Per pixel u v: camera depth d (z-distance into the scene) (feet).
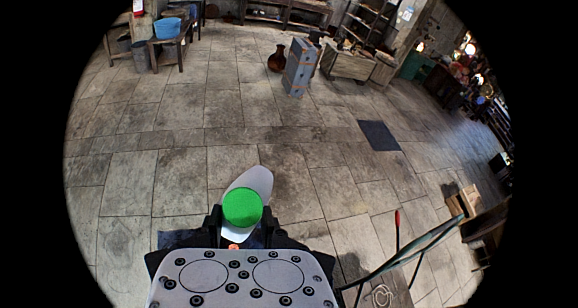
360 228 5.394
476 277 5.091
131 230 3.763
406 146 8.443
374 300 3.261
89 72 6.369
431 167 8.114
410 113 10.704
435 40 12.269
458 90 11.903
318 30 8.008
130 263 3.334
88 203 3.643
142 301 2.955
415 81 14.474
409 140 8.835
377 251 5.073
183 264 0.303
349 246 4.993
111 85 6.210
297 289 0.287
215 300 0.239
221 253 0.358
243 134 6.356
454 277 4.973
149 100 6.228
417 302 4.304
